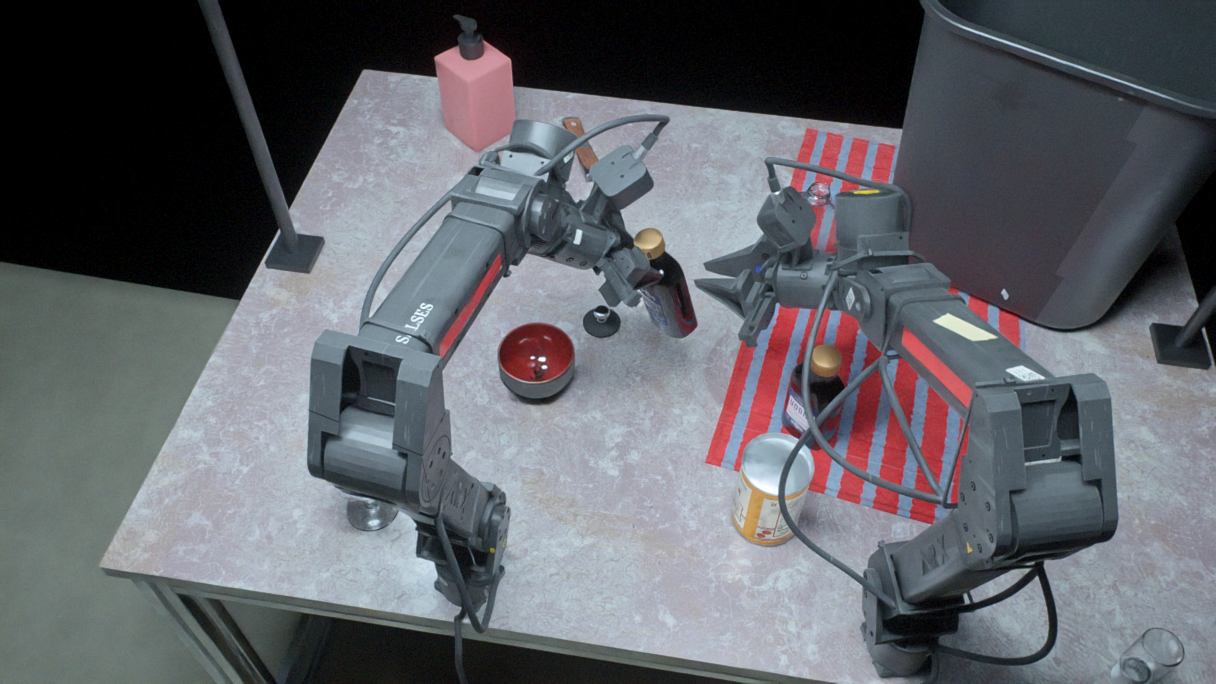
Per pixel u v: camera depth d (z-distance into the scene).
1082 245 1.121
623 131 1.486
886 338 0.857
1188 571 1.051
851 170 1.436
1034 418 0.669
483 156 0.896
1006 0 1.206
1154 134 0.980
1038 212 1.123
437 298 0.716
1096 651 0.994
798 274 0.961
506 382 1.146
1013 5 1.207
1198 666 0.987
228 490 1.092
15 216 2.200
